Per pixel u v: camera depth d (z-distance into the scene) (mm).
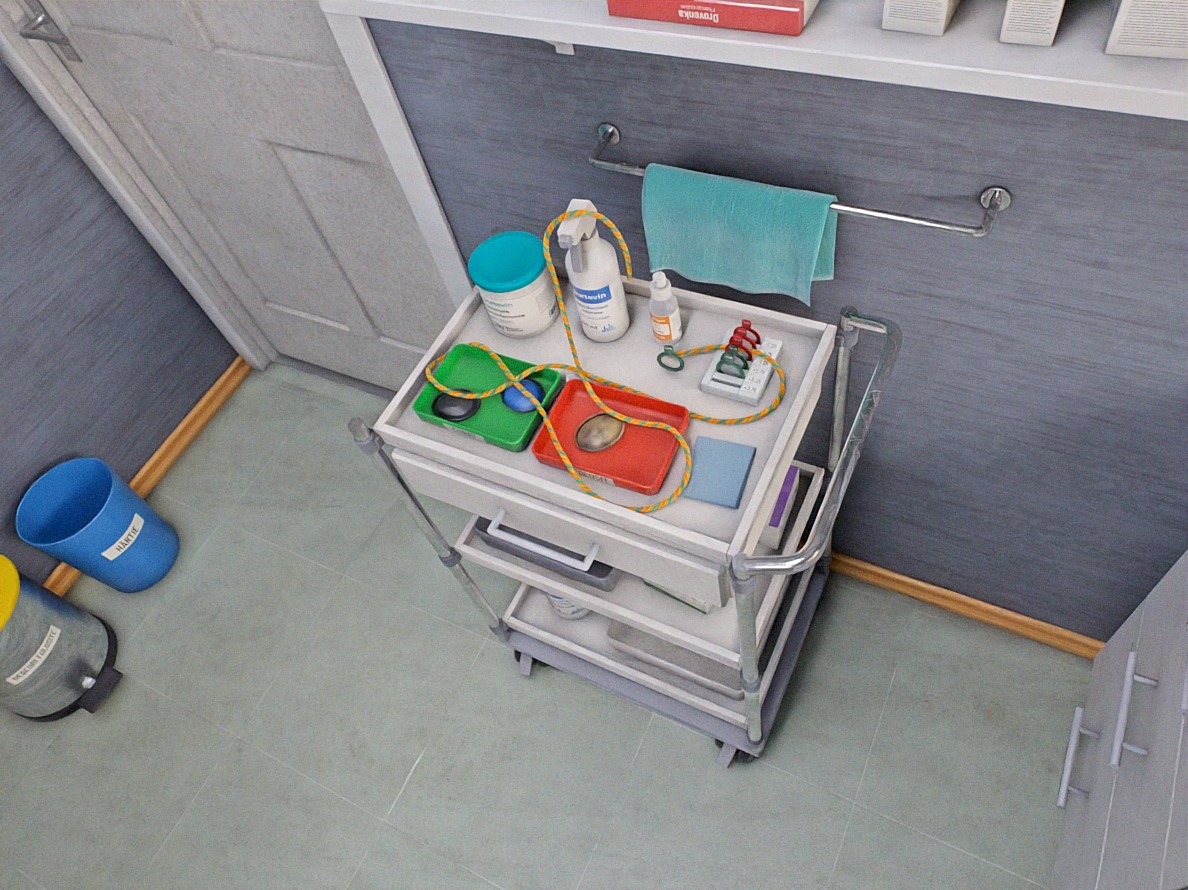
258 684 1867
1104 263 941
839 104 932
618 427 1078
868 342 1213
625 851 1557
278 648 1909
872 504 1551
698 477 1020
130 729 1856
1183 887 851
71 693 1867
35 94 1709
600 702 1721
